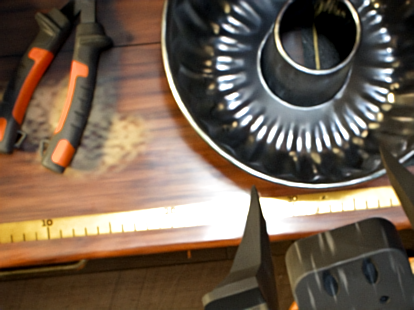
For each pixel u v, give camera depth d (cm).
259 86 79.8
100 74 80.2
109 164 80.3
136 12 80.1
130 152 80.4
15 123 77.5
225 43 80.2
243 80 80.2
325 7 74.2
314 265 38.1
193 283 170.7
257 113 80.4
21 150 80.1
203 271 170.7
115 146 80.3
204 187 80.6
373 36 80.5
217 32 80.0
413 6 77.1
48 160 77.3
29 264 80.8
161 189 80.5
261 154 79.2
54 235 80.3
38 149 80.1
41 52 77.7
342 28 76.7
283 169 76.8
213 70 80.3
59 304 170.0
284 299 171.2
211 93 80.0
